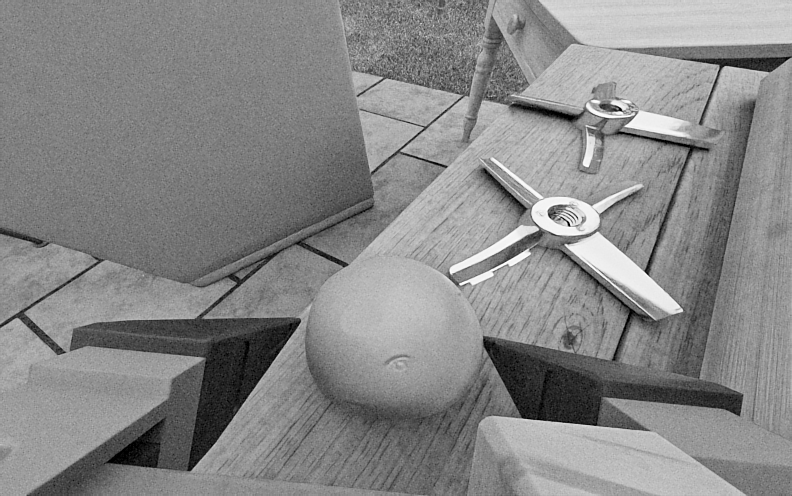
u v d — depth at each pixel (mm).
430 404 81
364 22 2326
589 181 194
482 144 221
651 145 212
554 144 217
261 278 1011
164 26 401
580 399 54
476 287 153
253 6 436
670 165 199
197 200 674
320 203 954
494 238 170
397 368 80
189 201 664
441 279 106
